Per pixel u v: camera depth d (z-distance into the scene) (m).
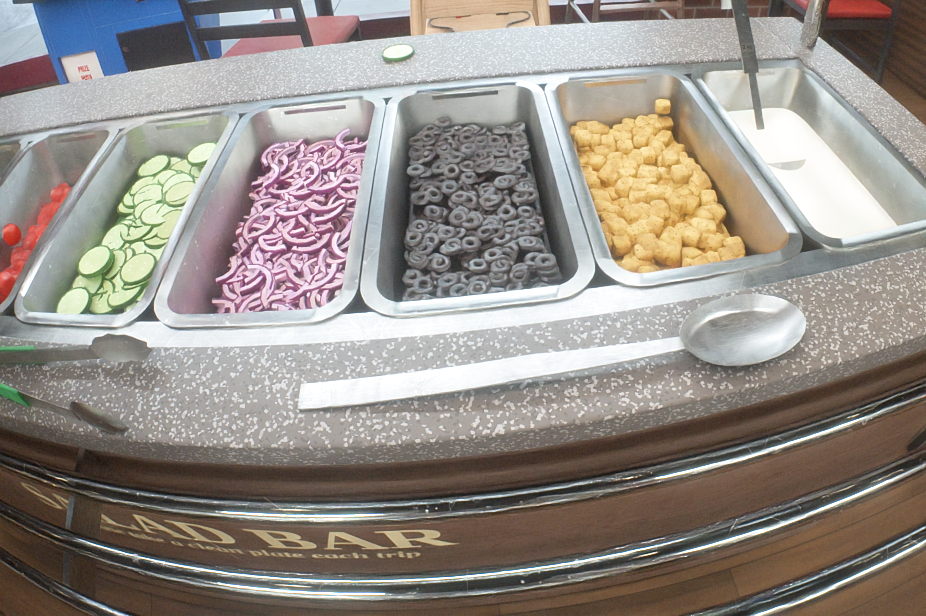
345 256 0.460
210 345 0.326
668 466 0.320
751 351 0.338
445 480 0.366
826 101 0.640
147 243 0.449
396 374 0.312
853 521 0.907
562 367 0.315
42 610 0.414
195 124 0.569
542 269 0.439
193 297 0.390
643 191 0.556
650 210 0.523
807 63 0.702
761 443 0.331
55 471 0.245
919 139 0.555
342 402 0.295
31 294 0.333
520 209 0.517
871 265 0.402
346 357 0.328
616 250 0.492
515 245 0.473
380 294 0.375
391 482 0.357
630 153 0.620
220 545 0.434
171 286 0.362
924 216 0.483
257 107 0.590
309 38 1.456
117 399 0.271
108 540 0.447
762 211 0.477
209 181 0.471
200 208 0.438
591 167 0.589
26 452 0.294
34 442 0.283
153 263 0.424
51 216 0.497
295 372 0.314
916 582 0.762
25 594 0.414
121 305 0.379
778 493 0.579
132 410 0.268
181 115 0.569
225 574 0.230
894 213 0.526
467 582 0.253
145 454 0.263
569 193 0.475
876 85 0.658
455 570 0.262
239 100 0.598
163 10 1.648
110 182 0.494
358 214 0.444
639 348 0.328
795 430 0.337
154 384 0.288
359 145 0.599
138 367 0.296
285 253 0.458
